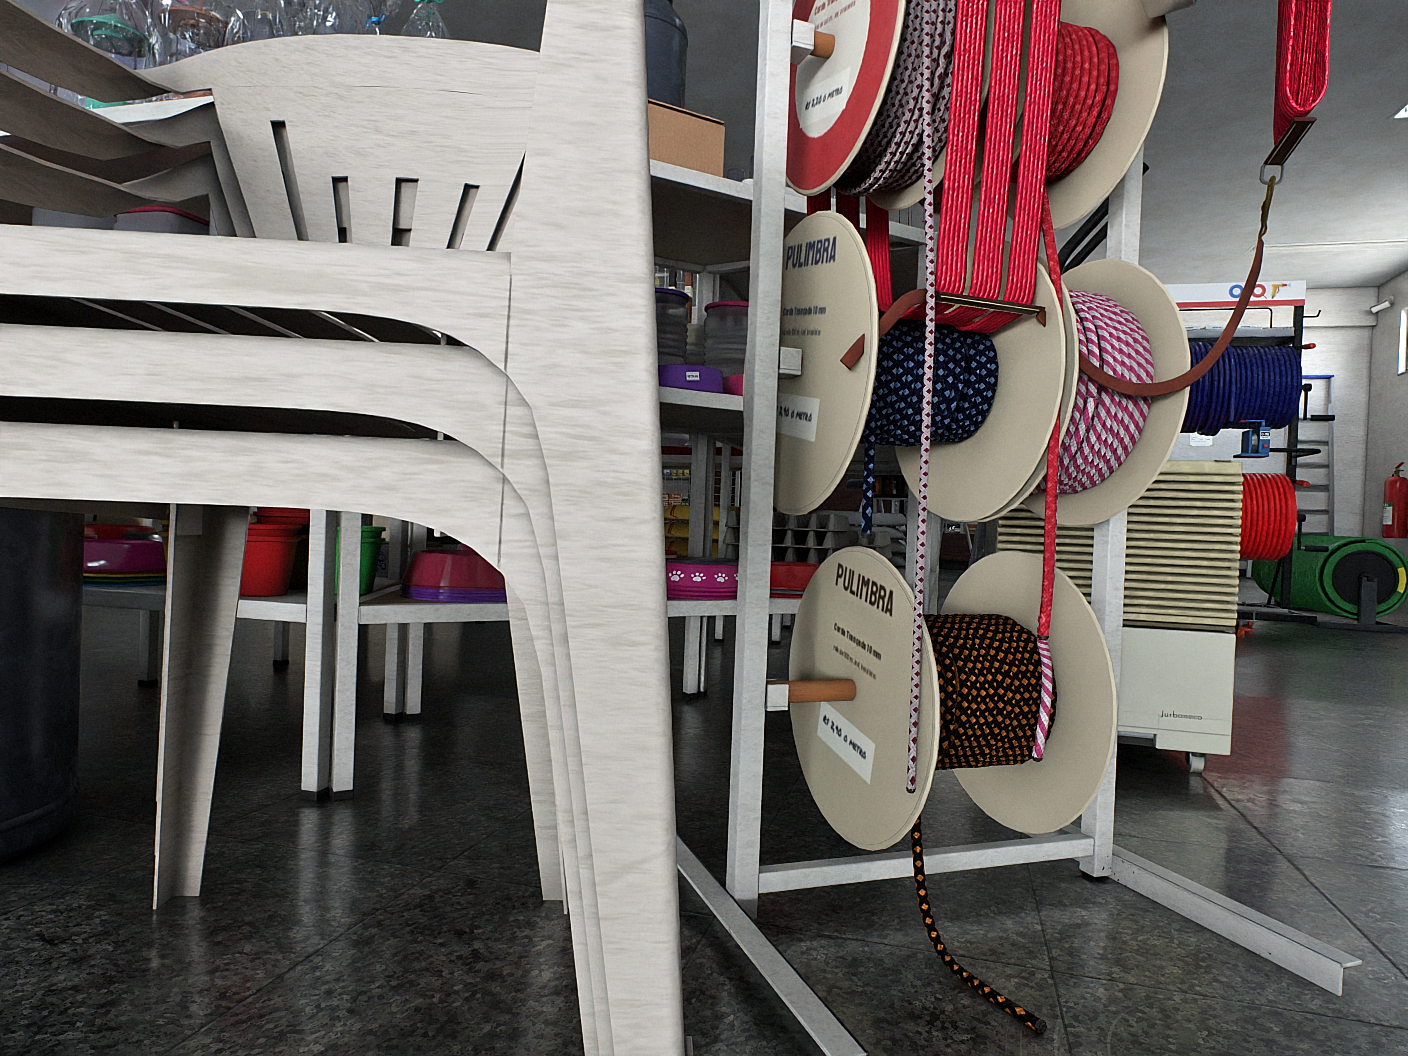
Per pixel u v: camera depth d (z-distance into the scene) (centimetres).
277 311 58.0
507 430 47.1
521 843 105.3
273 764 133.1
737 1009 71.4
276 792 120.4
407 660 164.1
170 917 83.4
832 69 87.4
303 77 92.9
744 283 203.9
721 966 78.2
